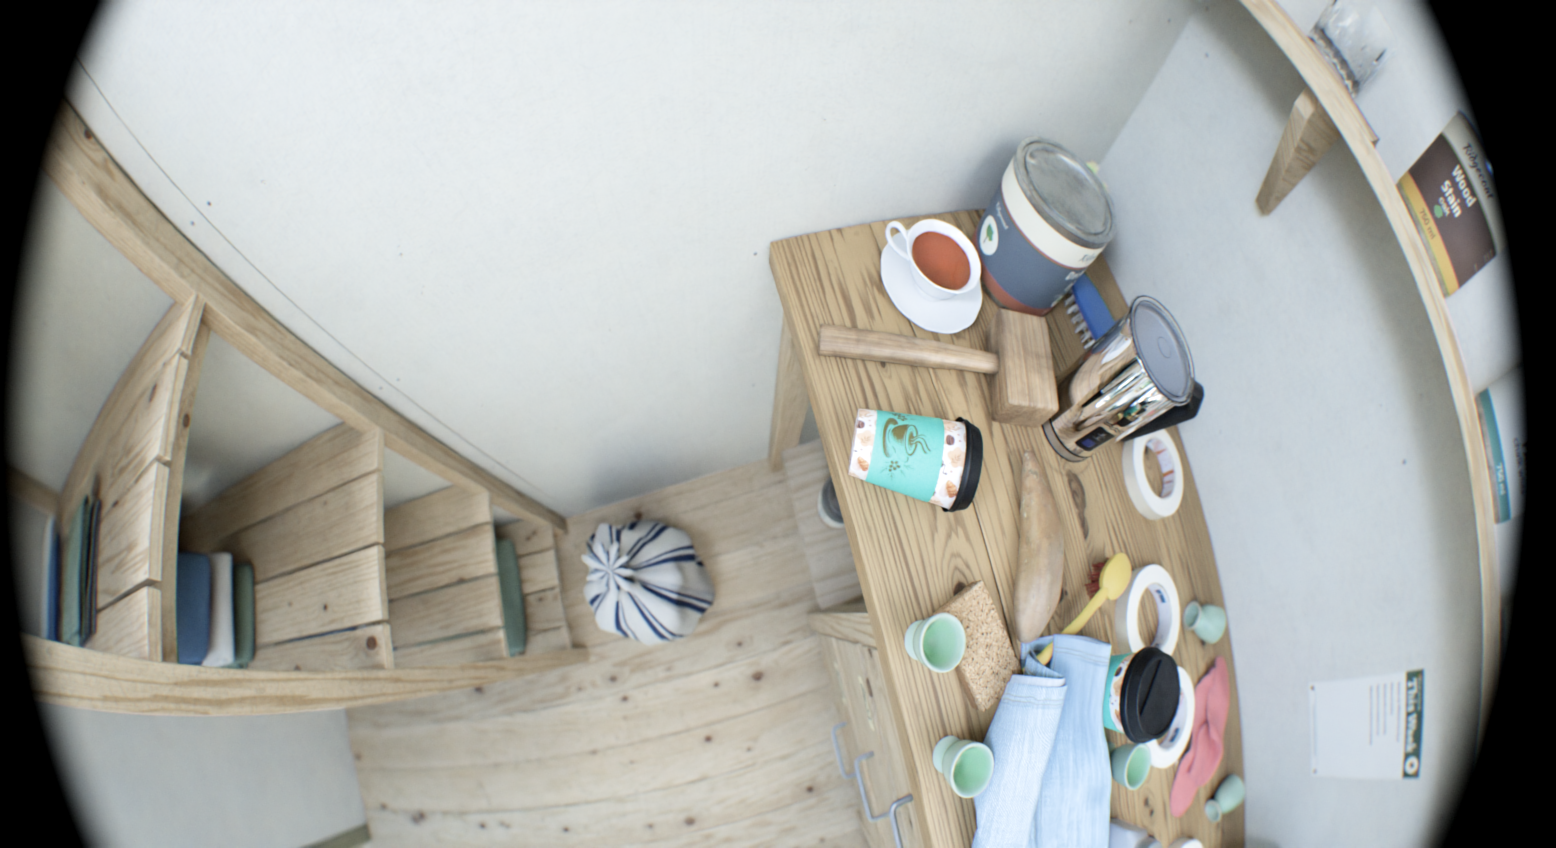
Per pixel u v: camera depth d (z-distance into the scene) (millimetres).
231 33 98
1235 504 432
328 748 943
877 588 462
